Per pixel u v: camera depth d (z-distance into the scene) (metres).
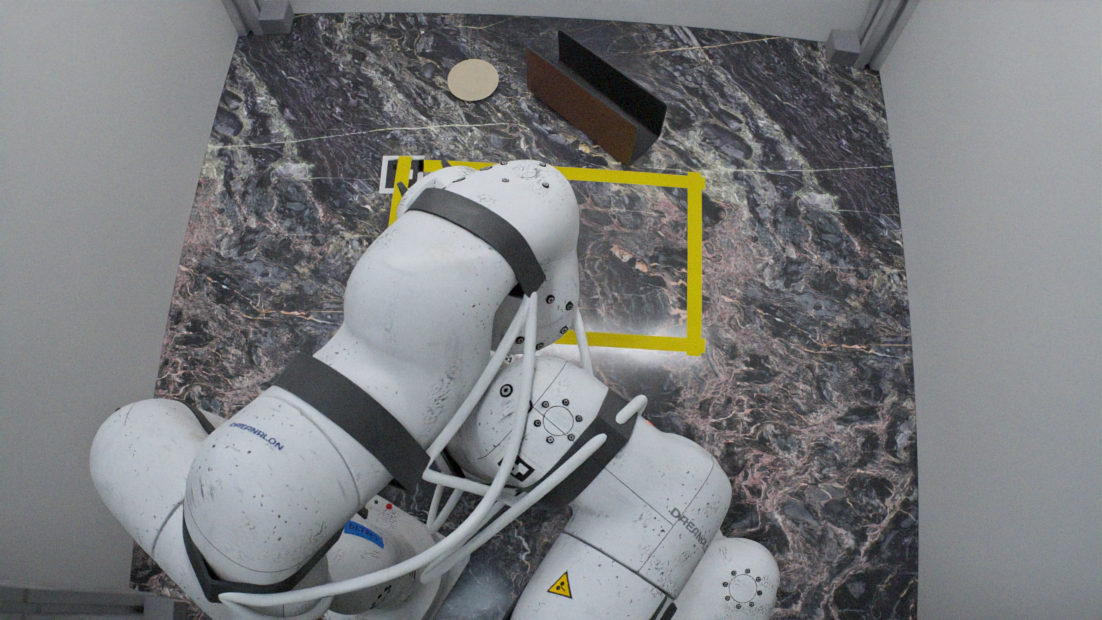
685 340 0.958
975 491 0.757
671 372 0.946
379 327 0.414
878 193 1.021
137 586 0.862
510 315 0.504
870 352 0.953
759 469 0.910
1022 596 0.632
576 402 0.453
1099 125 0.558
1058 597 0.573
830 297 0.975
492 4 1.086
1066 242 0.616
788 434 0.923
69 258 0.728
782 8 1.040
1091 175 0.574
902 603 0.858
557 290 0.509
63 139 0.694
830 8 1.026
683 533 0.451
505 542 0.886
